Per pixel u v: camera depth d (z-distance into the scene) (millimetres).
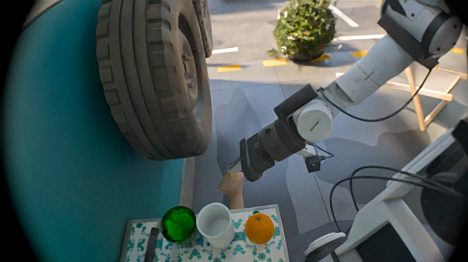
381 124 1545
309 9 1897
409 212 324
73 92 425
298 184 1275
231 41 2711
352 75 379
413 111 1610
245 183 1308
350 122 1585
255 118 1697
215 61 2384
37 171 312
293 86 1948
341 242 438
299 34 1963
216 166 1412
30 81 312
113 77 453
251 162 486
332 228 925
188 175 1233
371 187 1214
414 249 248
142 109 480
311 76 2035
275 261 472
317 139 399
